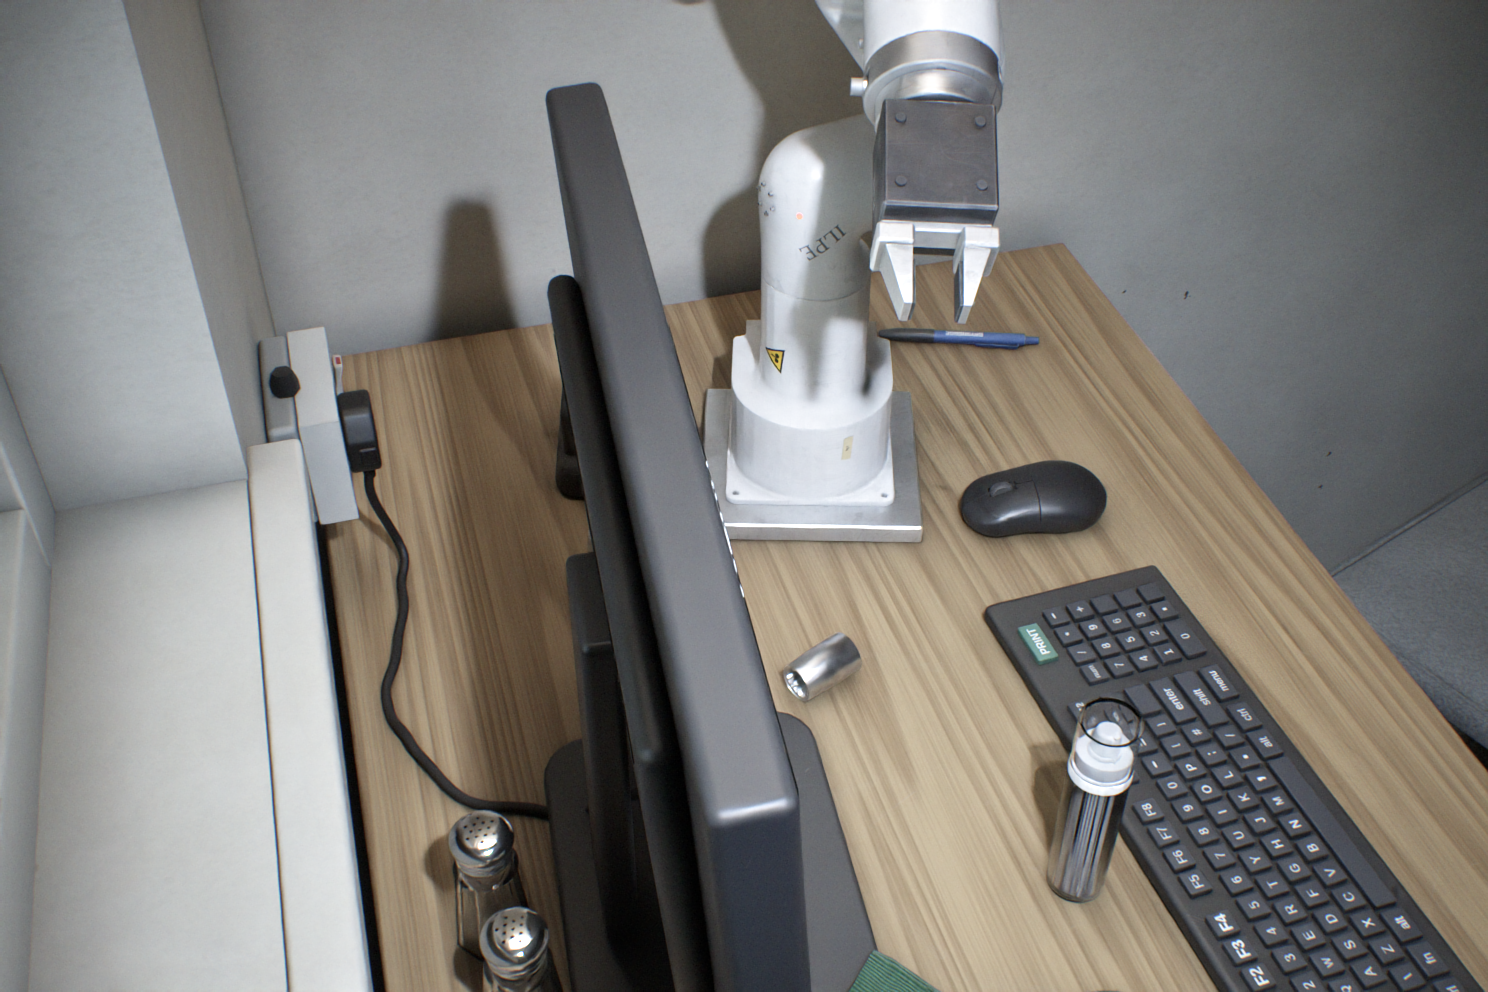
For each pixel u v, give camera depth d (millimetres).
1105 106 1486
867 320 1182
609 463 750
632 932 938
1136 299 1651
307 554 831
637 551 708
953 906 982
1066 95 1466
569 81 1323
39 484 829
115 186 750
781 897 556
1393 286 1742
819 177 1081
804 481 1219
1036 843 1017
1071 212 1555
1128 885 994
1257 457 1861
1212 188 1584
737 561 1211
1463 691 1499
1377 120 1586
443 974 946
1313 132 1574
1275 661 1136
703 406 1354
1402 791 1049
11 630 726
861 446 1211
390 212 1355
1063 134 1493
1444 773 1061
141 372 817
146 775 722
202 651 779
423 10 1251
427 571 1202
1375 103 1572
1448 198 1680
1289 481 1905
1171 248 1620
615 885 903
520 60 1300
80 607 801
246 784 718
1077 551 1221
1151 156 1538
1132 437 1324
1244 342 1734
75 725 744
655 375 689
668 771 627
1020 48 1421
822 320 1147
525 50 1295
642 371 691
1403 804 1041
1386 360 1815
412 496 1266
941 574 1201
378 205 1348
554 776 1034
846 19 997
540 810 1028
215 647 781
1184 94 1502
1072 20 1417
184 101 915
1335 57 1522
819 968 933
